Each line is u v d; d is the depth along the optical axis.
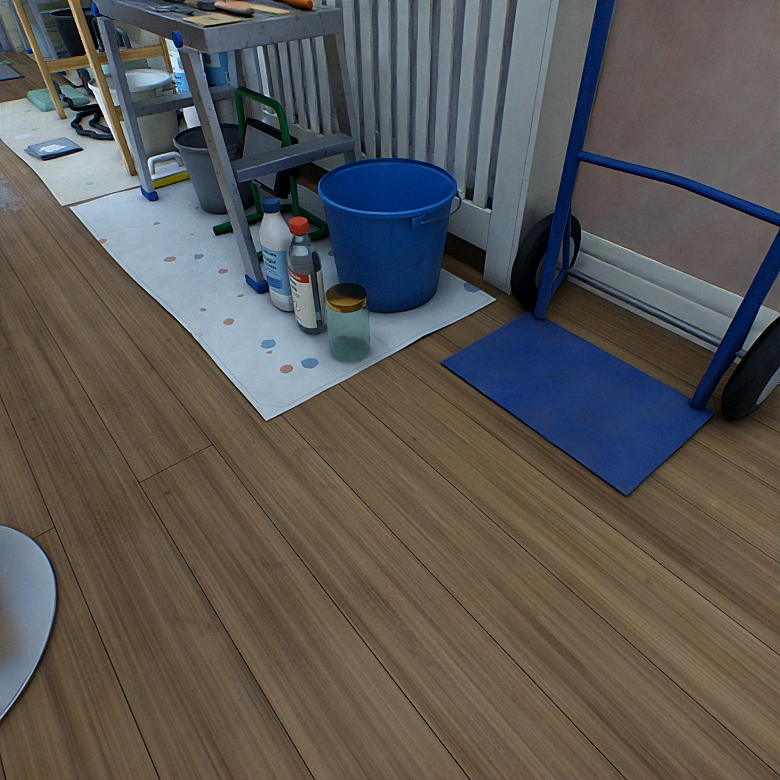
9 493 0.828
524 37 0.915
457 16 1.097
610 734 0.583
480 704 0.606
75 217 1.535
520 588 0.706
